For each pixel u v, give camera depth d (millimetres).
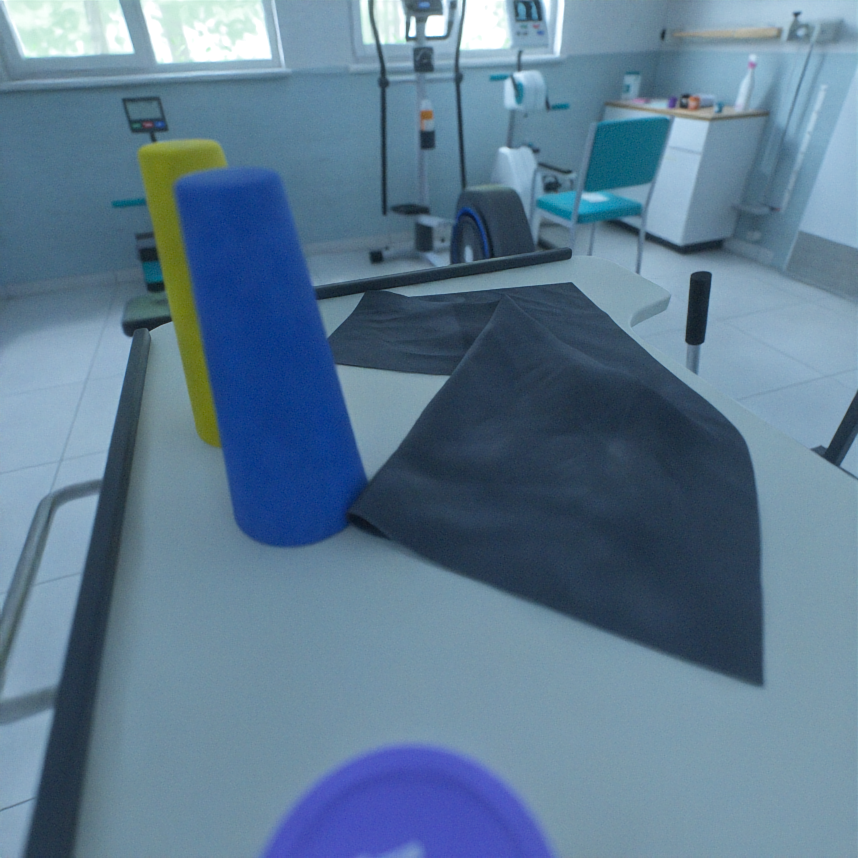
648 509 282
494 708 207
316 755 196
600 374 370
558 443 334
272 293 215
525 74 3025
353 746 198
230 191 193
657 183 3489
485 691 213
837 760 189
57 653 1329
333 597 251
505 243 2250
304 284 227
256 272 208
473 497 298
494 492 301
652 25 3650
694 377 398
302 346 232
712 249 3578
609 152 2452
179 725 206
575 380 372
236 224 198
